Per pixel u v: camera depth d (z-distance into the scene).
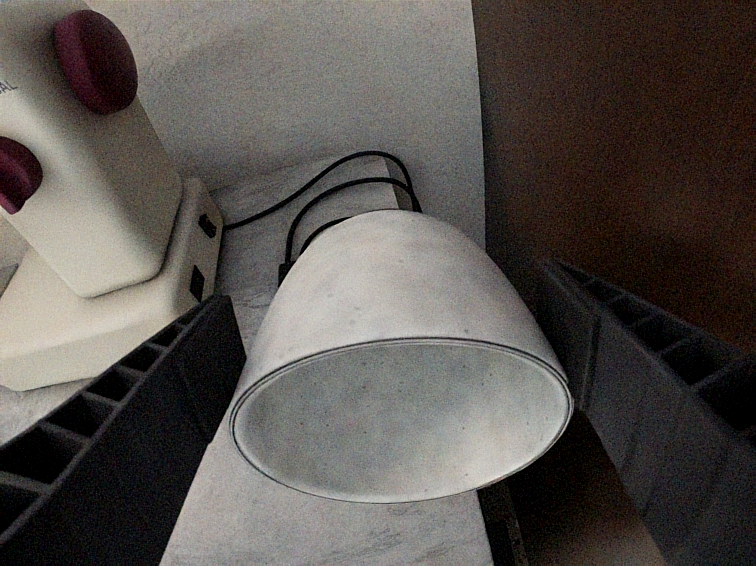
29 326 0.302
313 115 0.468
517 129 0.387
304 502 0.250
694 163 0.157
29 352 0.292
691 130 0.152
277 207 0.441
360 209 0.419
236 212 0.457
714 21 0.124
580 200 0.297
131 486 0.055
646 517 0.052
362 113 0.476
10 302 0.332
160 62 0.380
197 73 0.401
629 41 0.173
